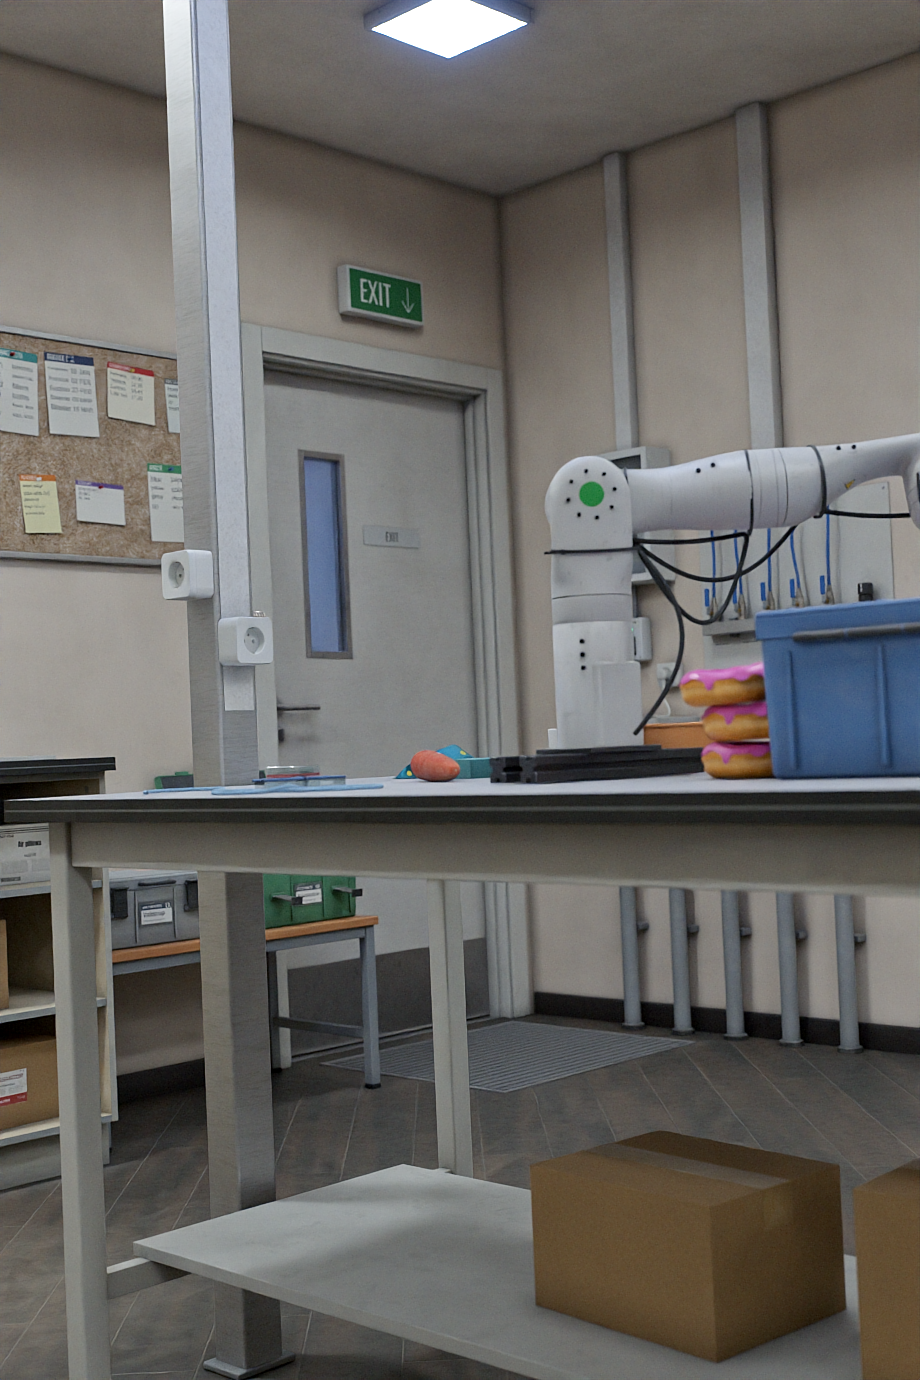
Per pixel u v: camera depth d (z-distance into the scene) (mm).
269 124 4901
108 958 3748
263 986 2504
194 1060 4589
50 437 4354
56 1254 3095
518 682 5606
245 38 4302
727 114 4979
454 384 5441
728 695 1705
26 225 4347
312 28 4260
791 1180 1833
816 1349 1769
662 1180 1855
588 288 5386
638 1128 3886
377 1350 2533
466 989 5474
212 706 2481
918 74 4577
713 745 1745
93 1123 2181
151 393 4585
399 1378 2418
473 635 5579
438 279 5425
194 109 2494
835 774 1593
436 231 5429
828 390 4783
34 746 4291
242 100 4712
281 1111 4234
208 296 2490
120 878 4001
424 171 5362
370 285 5145
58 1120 3695
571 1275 1899
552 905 5524
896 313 4632
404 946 5288
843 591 4753
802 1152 3602
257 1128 2483
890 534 4649
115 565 4492
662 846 1517
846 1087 4229
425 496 5450
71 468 4395
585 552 1914
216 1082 2486
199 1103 4373
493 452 5552
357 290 5105
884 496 4660
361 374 5181
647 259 5222
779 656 1625
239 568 2507
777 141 4890
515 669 5598
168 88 2536
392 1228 2278
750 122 4899
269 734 4821
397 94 4717
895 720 1551
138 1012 4476
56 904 2187
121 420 4513
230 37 4292
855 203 4716
